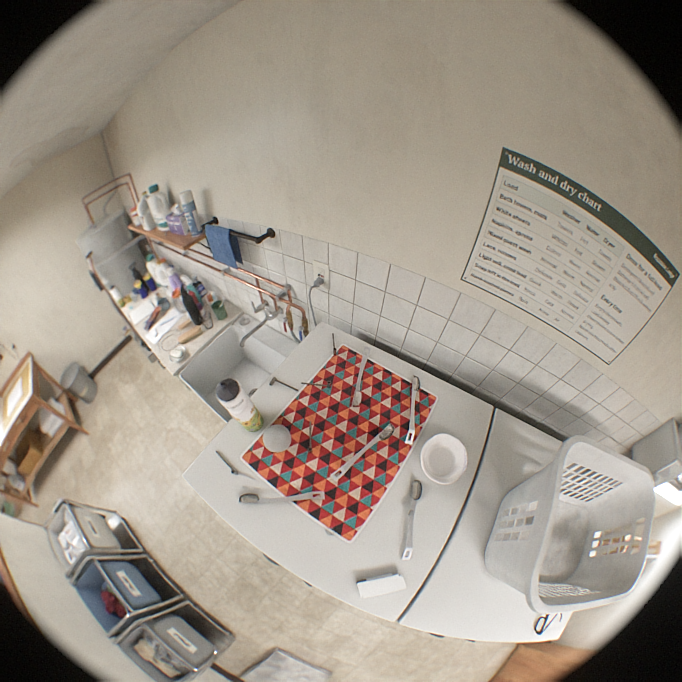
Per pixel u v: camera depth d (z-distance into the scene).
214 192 0.868
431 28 0.160
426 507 0.479
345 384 0.713
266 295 1.198
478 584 0.311
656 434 0.239
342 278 0.827
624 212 0.179
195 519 1.333
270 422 0.634
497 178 0.349
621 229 0.204
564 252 0.343
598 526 0.258
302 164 0.587
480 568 0.342
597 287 0.319
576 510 0.357
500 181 0.349
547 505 0.244
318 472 0.548
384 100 0.352
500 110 0.241
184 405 1.973
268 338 1.354
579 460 0.314
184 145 0.738
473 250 0.496
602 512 0.275
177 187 0.985
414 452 0.577
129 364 2.247
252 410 0.555
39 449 1.076
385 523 0.461
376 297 0.797
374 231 0.630
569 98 0.120
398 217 0.560
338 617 0.897
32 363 1.152
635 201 0.142
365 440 0.602
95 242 1.275
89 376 2.016
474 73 0.208
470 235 0.478
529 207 0.343
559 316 0.434
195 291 1.410
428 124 0.350
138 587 0.604
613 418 0.414
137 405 1.926
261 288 1.103
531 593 0.135
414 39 0.200
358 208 0.605
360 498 0.503
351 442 0.599
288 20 0.227
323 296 0.951
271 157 0.615
